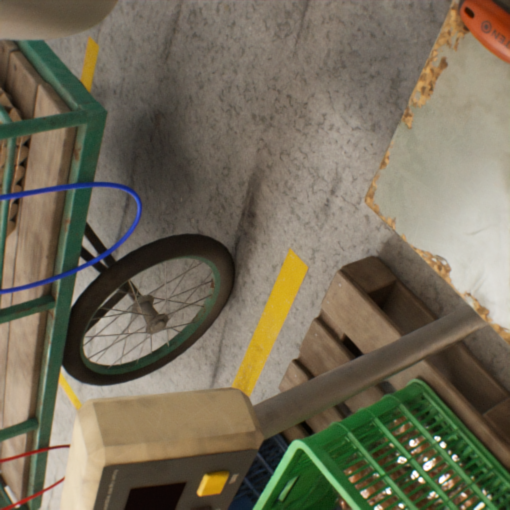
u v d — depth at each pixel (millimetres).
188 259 2212
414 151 510
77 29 71
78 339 1785
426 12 1393
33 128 1210
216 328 2185
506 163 456
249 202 1938
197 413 657
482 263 488
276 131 1799
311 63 1659
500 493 1287
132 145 2303
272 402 825
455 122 478
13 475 2053
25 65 1382
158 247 1760
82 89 1322
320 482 1525
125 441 615
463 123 474
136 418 635
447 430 1403
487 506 1261
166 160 2180
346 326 1577
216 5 1854
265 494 1380
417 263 1564
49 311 1585
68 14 66
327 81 1636
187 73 2010
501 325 487
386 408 1363
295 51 1687
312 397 845
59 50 2533
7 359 1829
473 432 1374
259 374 2078
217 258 1909
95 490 632
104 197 2511
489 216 475
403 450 1301
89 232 2079
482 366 1479
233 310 2101
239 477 686
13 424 1917
